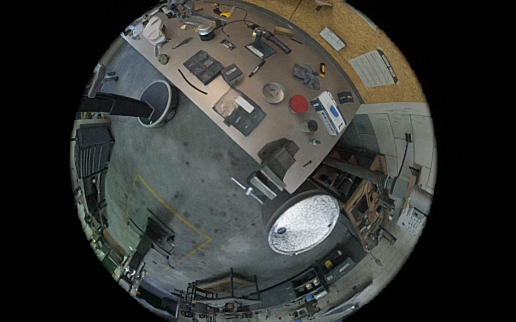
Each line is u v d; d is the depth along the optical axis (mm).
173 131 1367
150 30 213
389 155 629
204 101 544
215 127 1426
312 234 874
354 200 793
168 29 349
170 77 483
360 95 570
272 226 773
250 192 587
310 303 1322
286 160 533
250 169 1571
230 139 1474
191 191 1546
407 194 201
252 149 617
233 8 365
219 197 1602
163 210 1557
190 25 384
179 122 1356
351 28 167
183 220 1623
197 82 517
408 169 400
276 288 2217
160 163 1421
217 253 1829
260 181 485
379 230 1084
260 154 611
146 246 847
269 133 611
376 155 787
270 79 554
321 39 412
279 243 846
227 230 1726
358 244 1986
